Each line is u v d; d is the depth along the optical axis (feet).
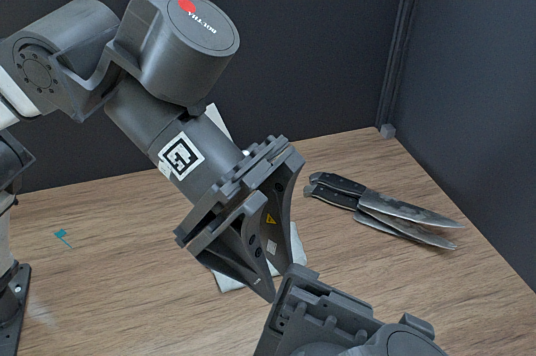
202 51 0.915
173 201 3.200
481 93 2.769
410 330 0.640
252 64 3.158
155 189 3.289
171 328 2.463
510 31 2.469
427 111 3.325
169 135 1.078
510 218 2.748
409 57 3.403
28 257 2.804
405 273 2.771
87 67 1.055
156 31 0.929
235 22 2.920
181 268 2.765
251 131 3.535
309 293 0.936
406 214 2.951
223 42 0.971
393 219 3.001
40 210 3.108
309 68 3.335
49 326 2.457
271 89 3.344
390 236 2.994
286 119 3.572
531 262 2.658
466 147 2.998
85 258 2.807
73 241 2.907
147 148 1.110
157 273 2.733
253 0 2.866
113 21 1.136
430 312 2.570
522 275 2.748
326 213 3.141
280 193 1.153
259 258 1.135
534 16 2.308
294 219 3.092
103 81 1.061
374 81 3.618
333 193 3.207
